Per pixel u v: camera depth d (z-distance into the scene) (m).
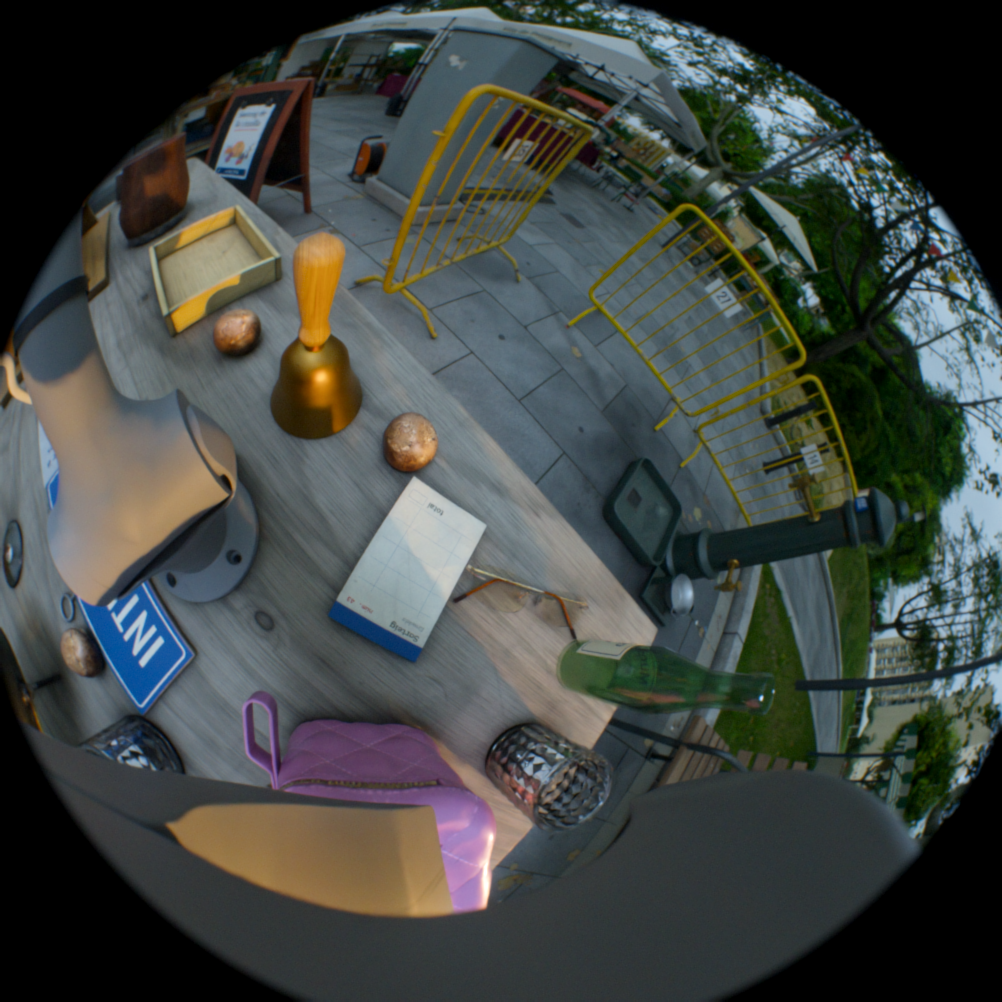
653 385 1.940
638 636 0.357
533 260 1.704
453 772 0.155
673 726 1.394
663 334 2.302
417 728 0.224
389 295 1.149
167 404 0.082
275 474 0.215
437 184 1.106
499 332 1.386
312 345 0.169
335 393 0.213
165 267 0.146
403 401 0.281
